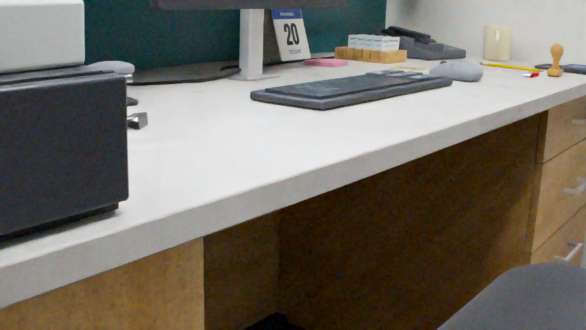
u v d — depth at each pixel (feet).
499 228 4.882
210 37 5.127
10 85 1.363
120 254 1.582
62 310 1.590
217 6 3.768
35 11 1.509
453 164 5.020
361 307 5.741
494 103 3.634
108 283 1.695
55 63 1.580
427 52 5.919
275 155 2.309
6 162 1.363
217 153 2.312
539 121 4.597
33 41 1.520
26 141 1.394
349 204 5.638
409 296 5.440
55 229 1.539
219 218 1.843
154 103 3.271
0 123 1.337
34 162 1.419
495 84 4.467
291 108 3.237
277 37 5.289
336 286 5.862
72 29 1.600
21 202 1.408
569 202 5.459
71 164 1.498
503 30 6.138
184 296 1.930
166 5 3.468
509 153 4.743
